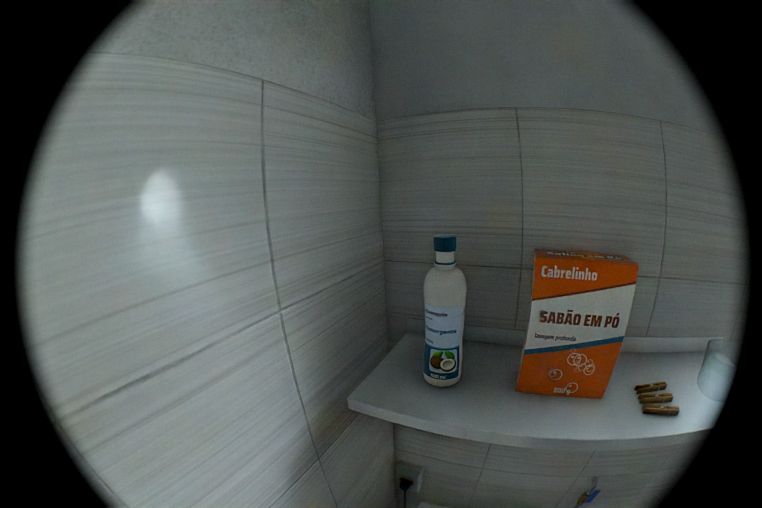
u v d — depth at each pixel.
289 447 0.343
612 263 0.267
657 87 0.245
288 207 0.338
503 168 0.441
